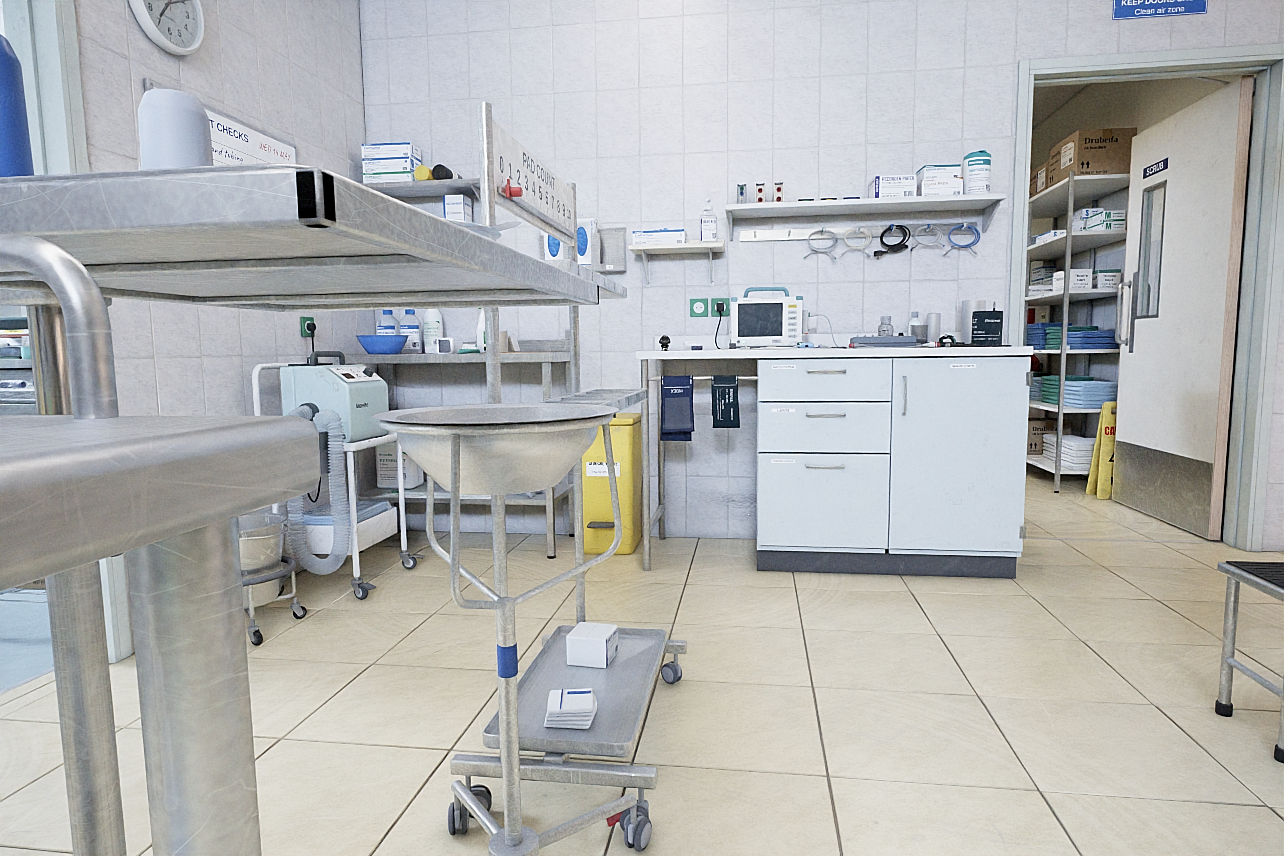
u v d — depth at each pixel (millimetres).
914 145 3250
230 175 293
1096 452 4440
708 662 2141
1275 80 3047
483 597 2738
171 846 183
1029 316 6088
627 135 3421
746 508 3528
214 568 182
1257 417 3157
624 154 3432
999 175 3212
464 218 3428
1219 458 3349
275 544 2391
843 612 2535
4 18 2013
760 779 1554
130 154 2245
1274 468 3180
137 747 1712
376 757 1657
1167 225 3747
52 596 617
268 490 182
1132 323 4089
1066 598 2649
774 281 3397
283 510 2980
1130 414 4109
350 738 1741
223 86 2638
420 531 3773
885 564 2948
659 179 3422
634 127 3413
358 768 1614
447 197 3422
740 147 3355
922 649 2215
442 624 2469
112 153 2184
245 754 193
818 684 1992
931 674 2044
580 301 749
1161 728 1741
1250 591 2700
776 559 3009
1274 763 1590
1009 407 2757
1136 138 4055
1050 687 1958
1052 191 4686
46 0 1990
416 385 3701
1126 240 4159
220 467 165
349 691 1985
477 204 3557
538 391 3614
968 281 3277
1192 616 2458
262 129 2848
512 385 3629
